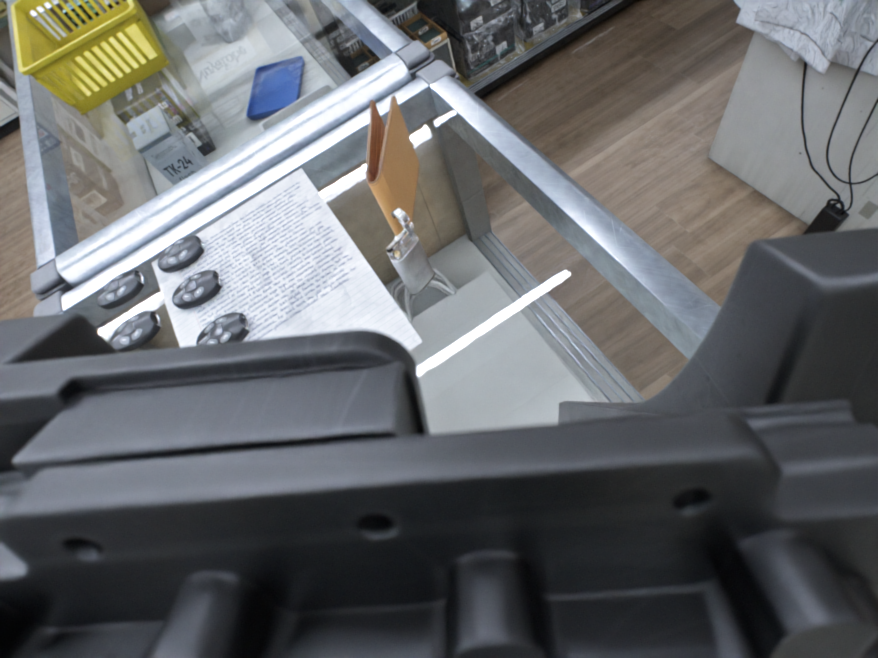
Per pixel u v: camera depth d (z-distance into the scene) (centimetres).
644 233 145.7
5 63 258.7
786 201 136.7
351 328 43.3
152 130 90.4
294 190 53.6
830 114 111.9
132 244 57.6
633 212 150.0
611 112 171.4
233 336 44.6
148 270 54.8
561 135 171.8
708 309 36.4
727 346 5.5
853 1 86.4
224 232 53.1
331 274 46.8
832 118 112.0
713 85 166.4
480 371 69.2
